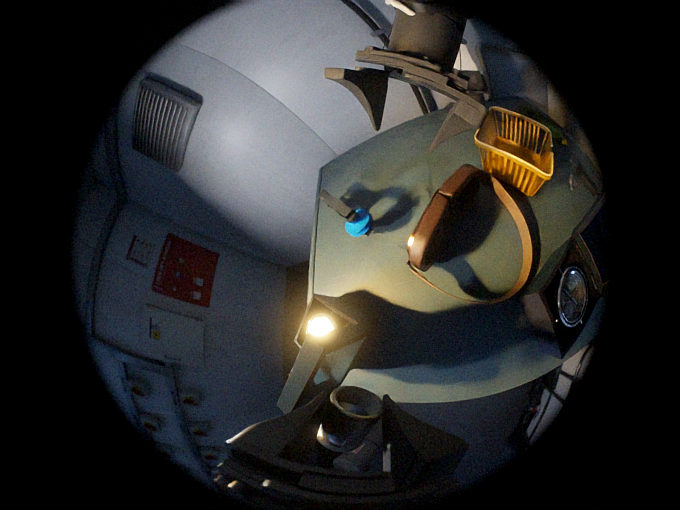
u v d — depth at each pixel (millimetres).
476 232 180
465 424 374
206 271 1013
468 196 184
